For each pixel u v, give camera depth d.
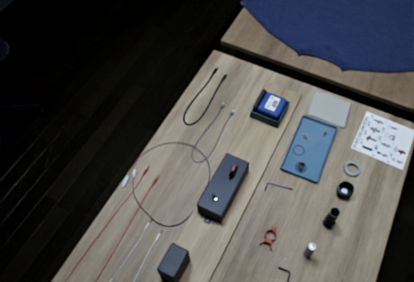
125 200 1.051
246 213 1.031
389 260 1.716
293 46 1.346
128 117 2.134
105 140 2.057
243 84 1.264
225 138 1.155
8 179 1.940
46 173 1.956
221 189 1.000
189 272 0.940
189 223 1.005
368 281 0.938
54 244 1.765
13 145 2.045
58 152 2.020
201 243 0.977
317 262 0.962
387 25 1.397
